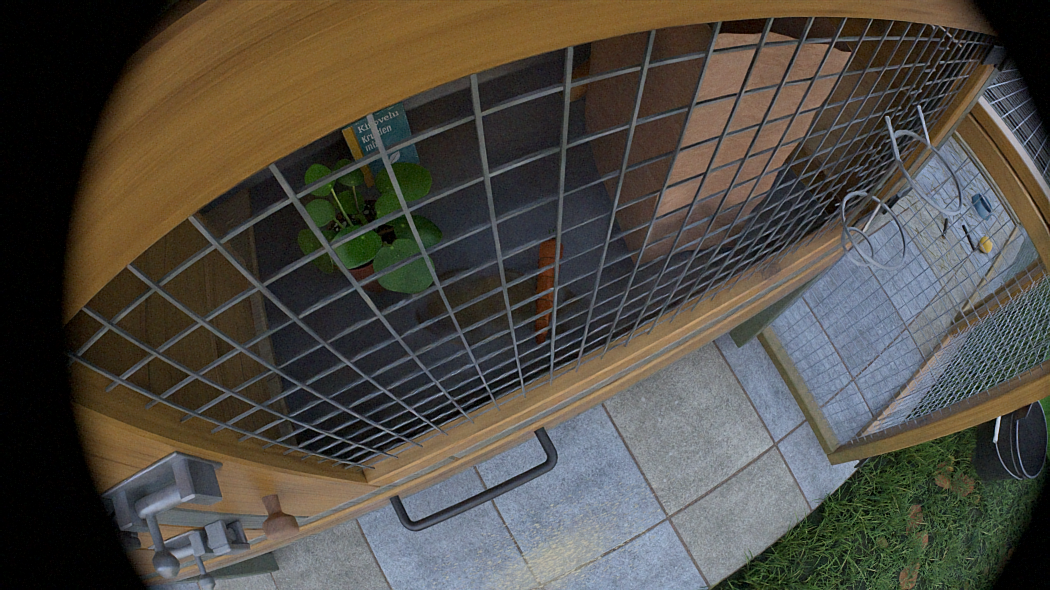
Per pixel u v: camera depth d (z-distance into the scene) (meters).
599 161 0.646
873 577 0.804
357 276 0.504
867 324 1.081
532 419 0.438
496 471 0.903
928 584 0.775
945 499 0.878
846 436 0.955
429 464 0.394
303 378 0.516
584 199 0.639
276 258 0.581
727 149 0.442
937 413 0.626
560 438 0.938
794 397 0.989
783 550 0.824
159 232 0.063
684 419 0.965
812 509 0.885
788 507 0.887
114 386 0.094
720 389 0.995
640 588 0.814
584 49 0.776
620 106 0.505
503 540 0.845
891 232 1.220
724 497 0.898
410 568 0.804
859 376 1.019
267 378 0.495
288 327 0.541
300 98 0.064
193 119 0.051
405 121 0.569
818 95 0.352
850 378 1.017
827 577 0.815
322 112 0.069
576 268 0.595
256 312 0.529
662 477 0.913
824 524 0.871
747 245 0.625
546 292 0.226
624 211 0.580
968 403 0.515
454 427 0.379
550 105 0.716
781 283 0.524
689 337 0.489
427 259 0.148
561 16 0.078
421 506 0.861
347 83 0.067
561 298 0.577
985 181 1.434
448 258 0.592
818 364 1.029
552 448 0.476
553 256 0.567
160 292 0.085
